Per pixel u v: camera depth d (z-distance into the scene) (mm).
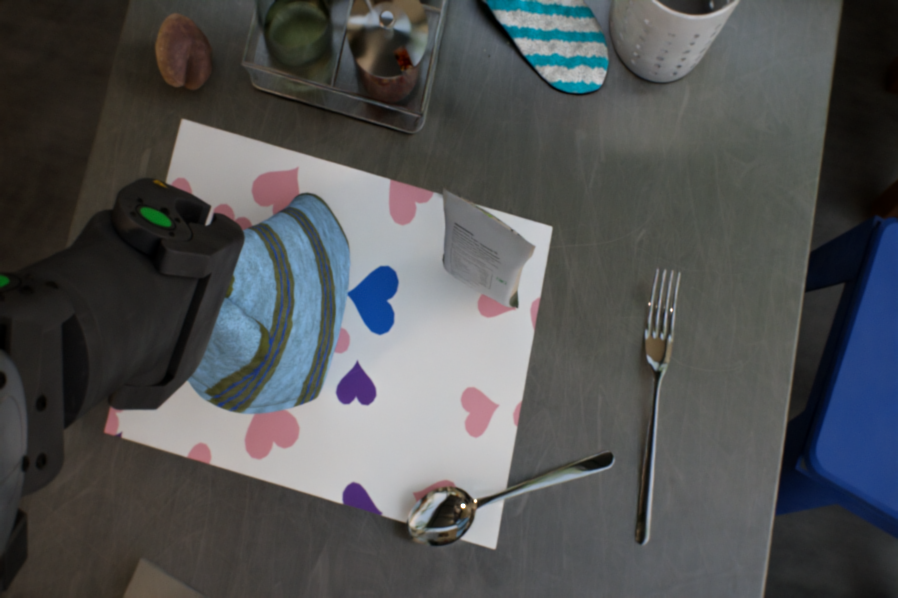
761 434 1011
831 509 1743
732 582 986
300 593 973
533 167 1050
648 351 1015
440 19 1027
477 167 1048
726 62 1075
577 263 1034
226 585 973
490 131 1055
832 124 1858
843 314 1371
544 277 1031
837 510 1743
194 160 1039
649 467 997
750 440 1010
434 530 980
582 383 1014
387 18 966
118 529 978
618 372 1017
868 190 1840
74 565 972
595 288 1031
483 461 997
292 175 1040
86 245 596
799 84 1073
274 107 1053
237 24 1067
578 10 1069
